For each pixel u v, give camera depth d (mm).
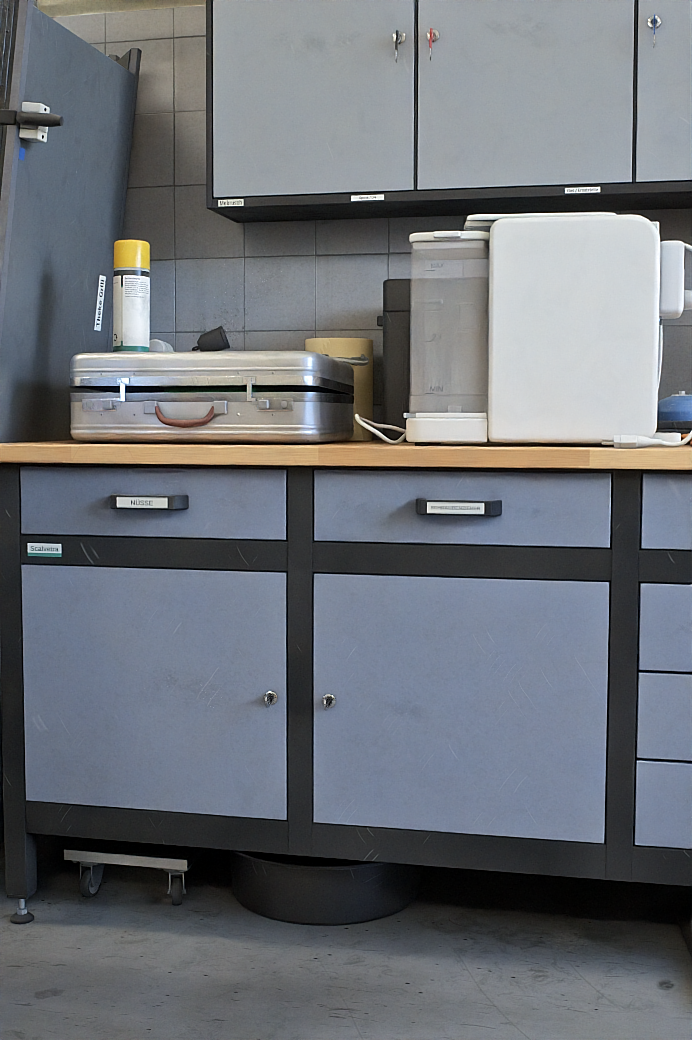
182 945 2158
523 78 2321
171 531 2124
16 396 2316
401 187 2385
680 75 2260
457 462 1978
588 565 1975
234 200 2458
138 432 2192
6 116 2173
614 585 1968
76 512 2159
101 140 2509
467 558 2017
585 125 2303
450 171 2363
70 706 2189
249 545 2096
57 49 2280
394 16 2364
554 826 2017
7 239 2202
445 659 2036
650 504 1947
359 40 2382
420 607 2039
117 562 2150
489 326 2052
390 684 2060
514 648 2010
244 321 2671
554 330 2024
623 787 1988
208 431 2164
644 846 1992
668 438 2032
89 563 2162
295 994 1975
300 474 2067
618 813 1993
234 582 2106
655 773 1976
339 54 2393
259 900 2278
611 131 2293
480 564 2013
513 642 2010
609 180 2300
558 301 2019
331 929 2228
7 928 2226
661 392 2493
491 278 2042
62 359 2478
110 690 2170
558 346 2024
